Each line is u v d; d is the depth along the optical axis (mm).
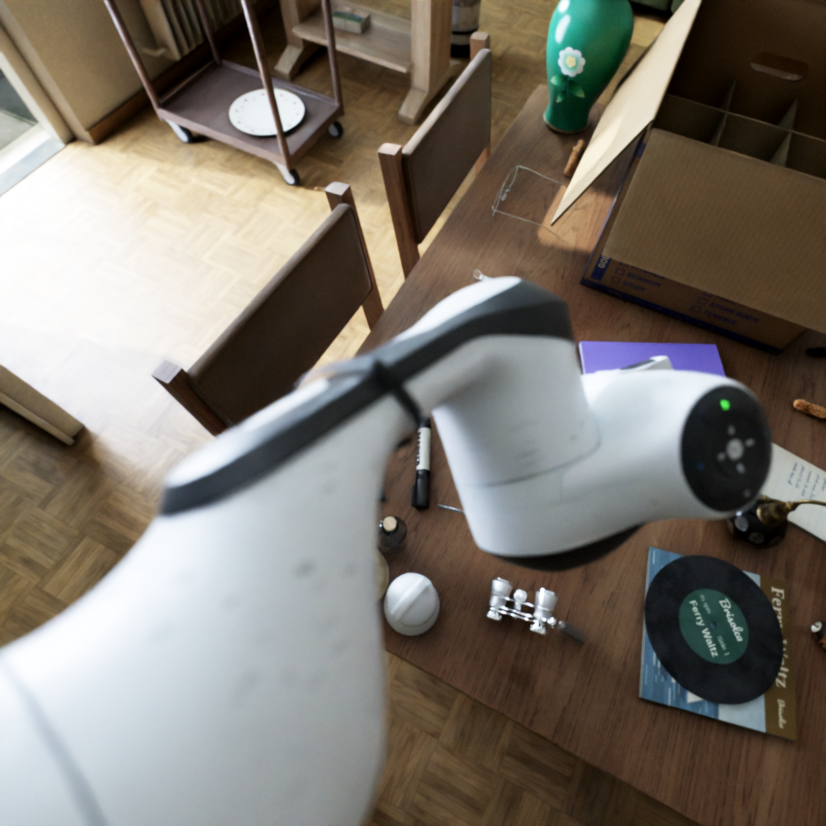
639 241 689
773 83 889
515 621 630
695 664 606
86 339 1670
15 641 1264
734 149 900
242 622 129
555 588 649
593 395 351
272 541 144
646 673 602
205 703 115
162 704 112
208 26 2035
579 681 602
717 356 810
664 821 1149
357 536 162
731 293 681
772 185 607
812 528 690
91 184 1992
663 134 620
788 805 555
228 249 1869
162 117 2016
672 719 588
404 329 823
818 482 721
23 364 1619
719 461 256
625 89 878
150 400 1579
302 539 148
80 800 97
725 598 642
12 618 1288
